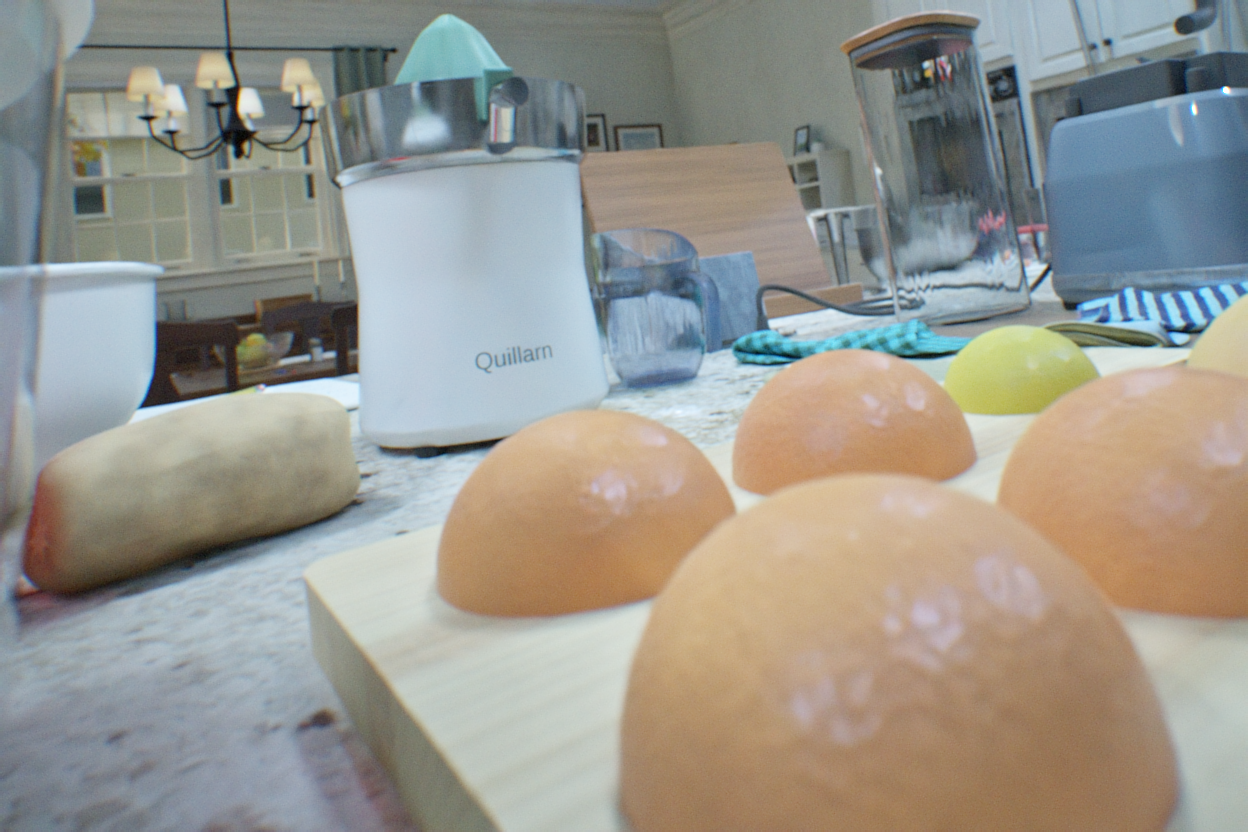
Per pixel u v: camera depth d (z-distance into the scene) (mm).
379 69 6012
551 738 130
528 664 156
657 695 108
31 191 4893
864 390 243
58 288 407
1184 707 118
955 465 238
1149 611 145
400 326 460
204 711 198
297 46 5839
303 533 337
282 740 180
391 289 466
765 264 1094
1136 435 159
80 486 292
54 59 192
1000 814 88
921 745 90
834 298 1048
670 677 107
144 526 295
